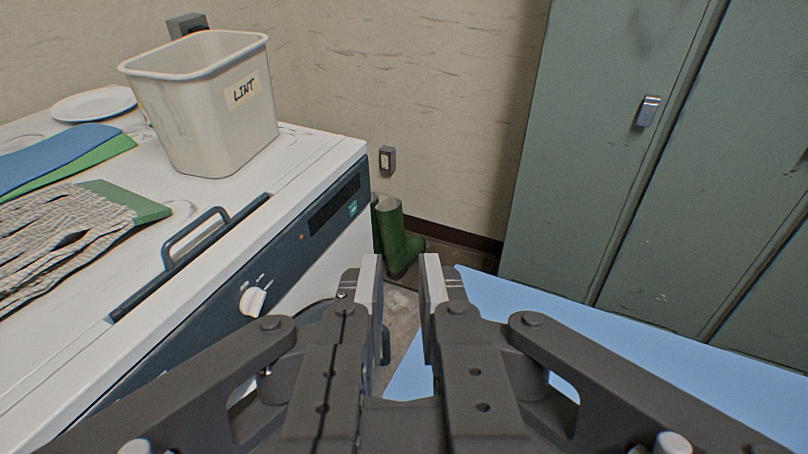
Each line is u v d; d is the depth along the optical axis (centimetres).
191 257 52.6
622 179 100.7
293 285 67.5
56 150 71.6
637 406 7.7
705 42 79.8
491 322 11.3
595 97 92.5
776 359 110.8
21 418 37.0
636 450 7.7
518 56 137.9
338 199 71.3
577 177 105.5
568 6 84.7
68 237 49.5
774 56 75.2
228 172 66.3
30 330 44.4
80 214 52.8
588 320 73.6
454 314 10.7
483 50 141.8
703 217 97.5
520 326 10.2
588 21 84.7
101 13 105.1
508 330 10.4
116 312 45.6
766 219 91.7
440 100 160.0
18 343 43.2
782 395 62.4
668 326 119.9
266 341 9.8
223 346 9.6
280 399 10.4
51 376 40.2
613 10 81.7
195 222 51.9
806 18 70.5
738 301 107.3
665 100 86.9
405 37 151.3
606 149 98.2
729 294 106.0
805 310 99.7
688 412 7.5
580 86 92.6
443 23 142.4
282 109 175.2
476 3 134.1
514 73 141.7
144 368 44.5
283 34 163.7
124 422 7.5
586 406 8.7
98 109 86.5
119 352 42.1
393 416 7.7
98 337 43.8
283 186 64.7
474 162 169.6
